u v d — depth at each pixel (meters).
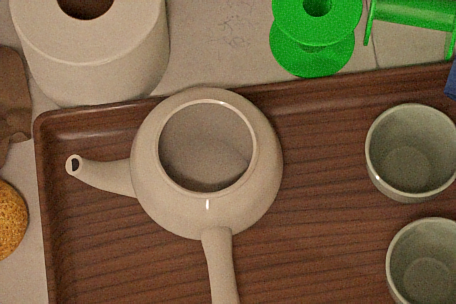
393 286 0.973
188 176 1.052
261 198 0.983
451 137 1.023
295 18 1.034
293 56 1.094
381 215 1.049
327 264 1.037
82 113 1.051
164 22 1.026
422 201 1.013
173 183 0.969
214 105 1.043
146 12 0.992
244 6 1.112
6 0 1.114
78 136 1.069
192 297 1.029
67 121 1.057
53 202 1.042
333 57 1.094
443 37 1.103
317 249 1.041
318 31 1.031
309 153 1.066
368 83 1.066
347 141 1.069
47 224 1.021
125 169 1.006
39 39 0.985
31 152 1.071
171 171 1.054
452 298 1.012
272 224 1.047
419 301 1.018
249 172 0.971
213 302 0.955
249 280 1.033
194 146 1.060
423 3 1.060
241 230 0.998
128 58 0.992
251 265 1.037
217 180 1.051
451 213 1.050
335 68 1.091
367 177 1.059
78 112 1.051
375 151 1.042
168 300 1.028
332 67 1.091
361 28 1.106
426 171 1.051
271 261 1.038
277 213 1.050
